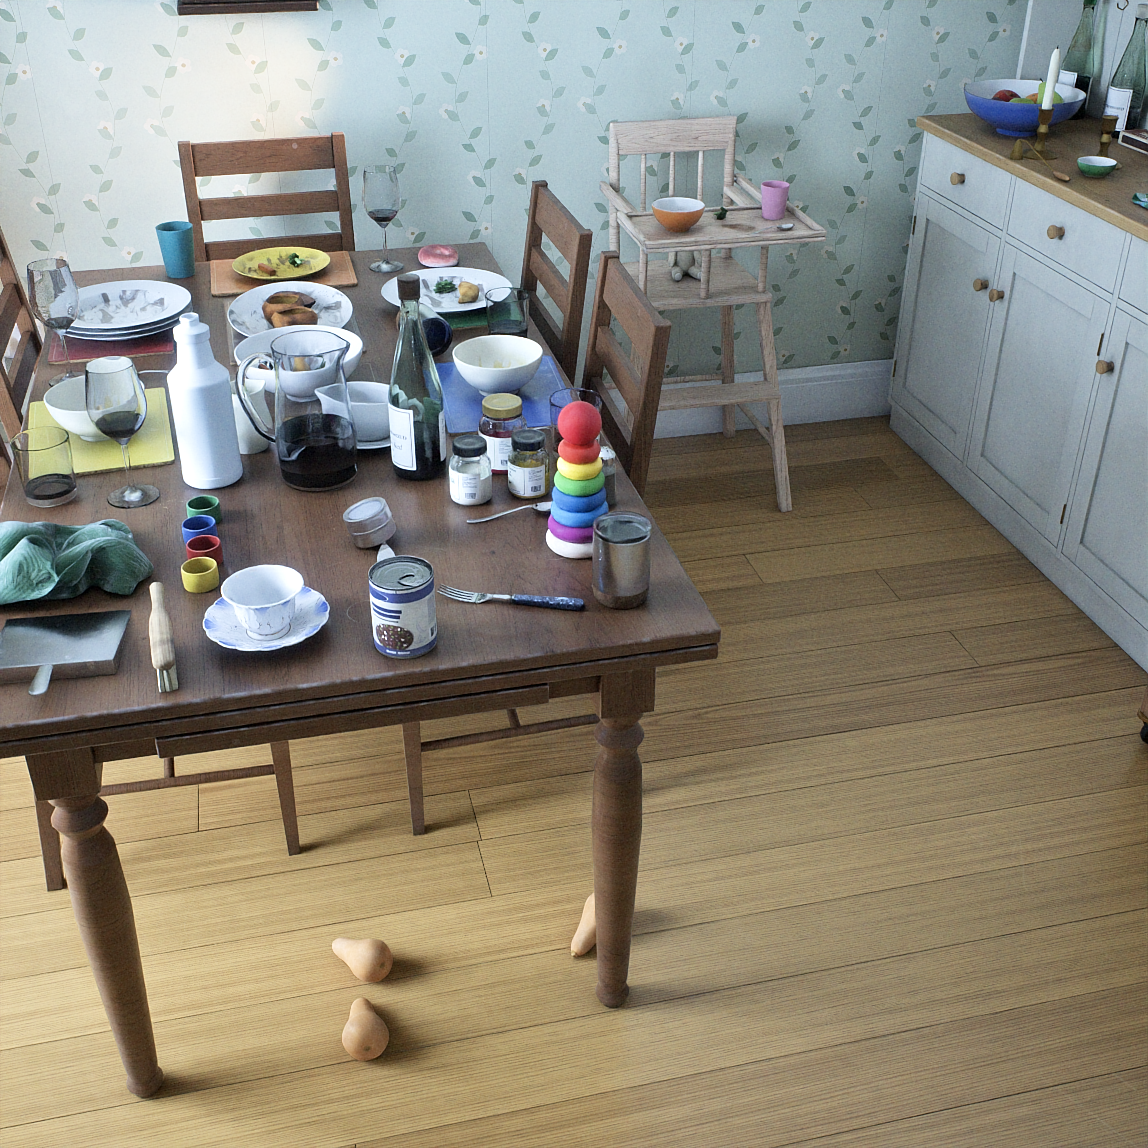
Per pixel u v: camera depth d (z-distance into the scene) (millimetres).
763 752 2621
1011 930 2222
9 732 1478
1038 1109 1926
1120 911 2259
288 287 2625
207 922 2234
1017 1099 1940
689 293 3240
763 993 2107
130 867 2345
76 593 1697
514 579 1739
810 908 2264
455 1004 2087
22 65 2991
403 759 2601
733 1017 2067
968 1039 2032
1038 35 3380
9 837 2410
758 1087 1957
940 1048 2017
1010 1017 2067
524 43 3221
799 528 3389
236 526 1859
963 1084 1962
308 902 2274
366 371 2318
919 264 3586
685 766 2584
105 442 2074
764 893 2294
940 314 3523
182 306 2464
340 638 1622
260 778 2551
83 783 1618
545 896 2287
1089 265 2856
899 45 3441
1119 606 2898
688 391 3267
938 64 3492
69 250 3215
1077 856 2372
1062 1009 2081
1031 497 3201
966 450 3460
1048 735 2668
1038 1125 1903
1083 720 2710
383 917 2245
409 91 3215
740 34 3332
